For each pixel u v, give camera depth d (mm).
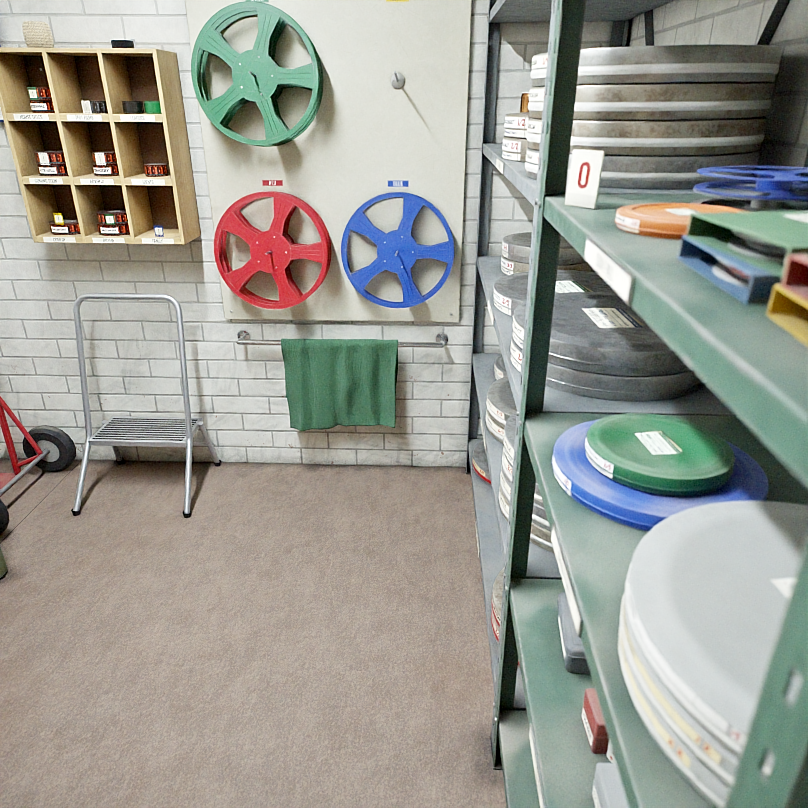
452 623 1843
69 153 2031
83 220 2115
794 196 747
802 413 290
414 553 2127
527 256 1915
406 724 1547
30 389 2562
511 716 1404
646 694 547
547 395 1180
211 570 2053
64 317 2429
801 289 394
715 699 478
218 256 2170
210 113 1978
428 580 2007
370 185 2161
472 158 2131
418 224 2207
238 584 1993
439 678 1669
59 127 1989
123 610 1895
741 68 946
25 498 2430
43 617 1873
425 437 2574
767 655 516
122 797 1393
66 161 2030
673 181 1000
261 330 2415
